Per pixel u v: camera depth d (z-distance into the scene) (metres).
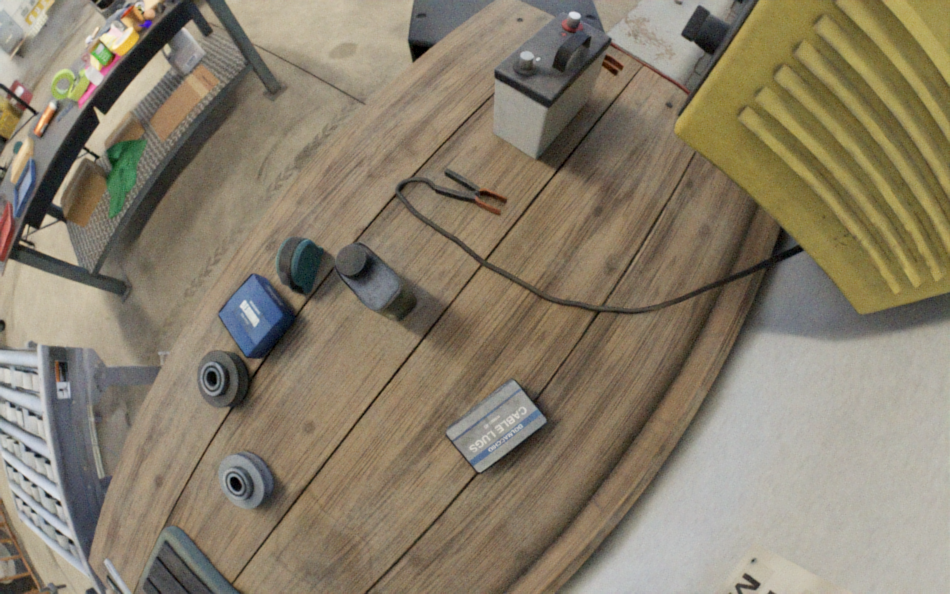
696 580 0.243
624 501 0.392
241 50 1.326
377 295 0.424
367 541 0.454
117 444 1.285
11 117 1.907
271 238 0.555
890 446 0.142
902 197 0.119
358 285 0.427
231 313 0.488
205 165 1.614
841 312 0.288
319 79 1.706
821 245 0.207
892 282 0.159
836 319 0.292
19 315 1.446
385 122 0.597
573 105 0.538
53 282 1.497
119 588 0.381
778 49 0.130
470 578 0.441
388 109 0.603
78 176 1.136
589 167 0.573
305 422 0.494
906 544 0.075
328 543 0.451
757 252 0.471
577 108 0.573
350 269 0.407
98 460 1.253
